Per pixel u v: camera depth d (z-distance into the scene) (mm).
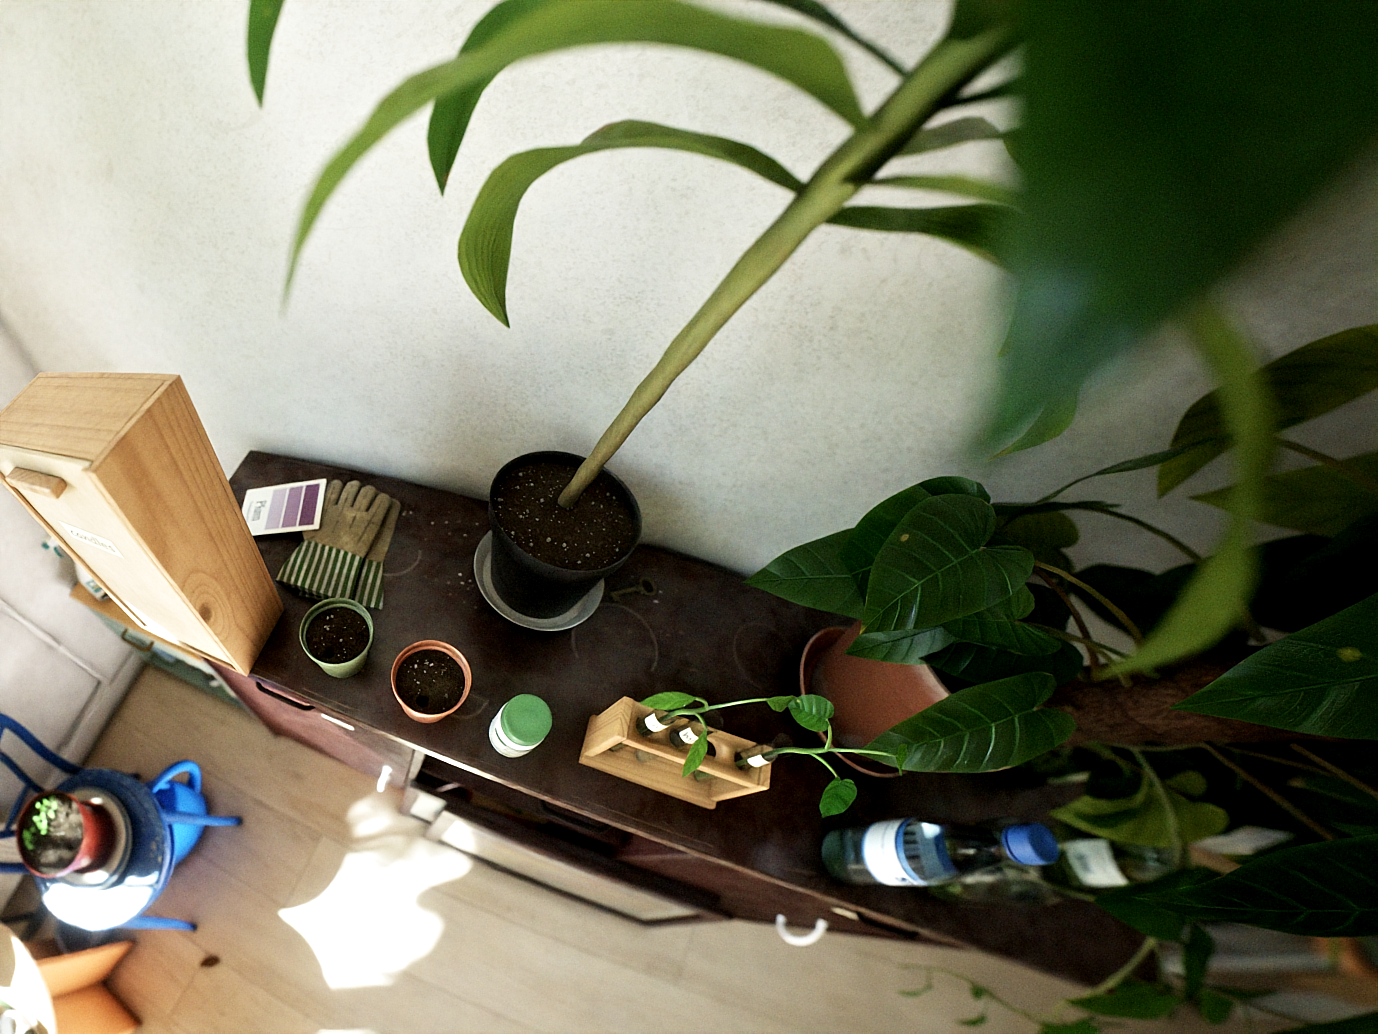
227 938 1170
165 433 362
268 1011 1028
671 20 63
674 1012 711
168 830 989
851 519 331
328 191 133
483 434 595
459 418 596
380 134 116
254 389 759
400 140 337
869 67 106
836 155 80
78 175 517
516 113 268
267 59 148
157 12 298
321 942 1103
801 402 297
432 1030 894
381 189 389
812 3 57
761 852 322
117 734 1635
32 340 932
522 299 413
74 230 612
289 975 1072
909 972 488
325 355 625
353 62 290
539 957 914
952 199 118
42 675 1349
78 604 1401
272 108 358
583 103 234
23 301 823
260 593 593
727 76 162
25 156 513
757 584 319
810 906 415
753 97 162
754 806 348
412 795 1010
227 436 912
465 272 270
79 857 827
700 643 462
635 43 76
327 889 1180
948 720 159
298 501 754
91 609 1320
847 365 244
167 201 510
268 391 747
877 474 281
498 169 185
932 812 247
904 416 230
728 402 353
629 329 368
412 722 539
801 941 467
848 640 316
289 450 854
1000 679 131
